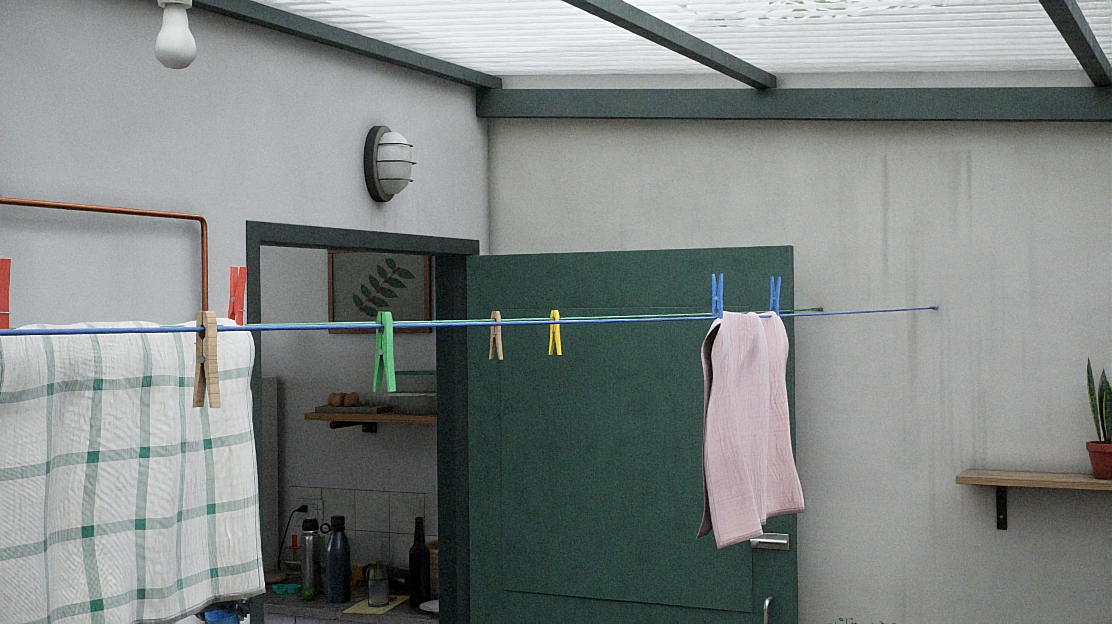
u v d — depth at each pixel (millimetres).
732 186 3780
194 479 1442
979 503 3496
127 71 2781
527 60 4057
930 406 3548
